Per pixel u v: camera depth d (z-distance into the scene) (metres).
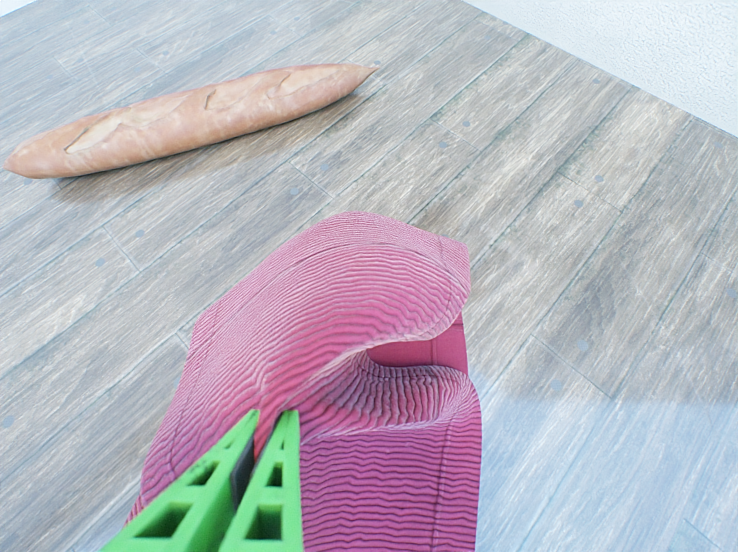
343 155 0.274
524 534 0.170
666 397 0.196
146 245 0.243
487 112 0.292
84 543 0.171
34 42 0.343
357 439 0.176
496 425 0.191
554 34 0.467
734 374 0.201
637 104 0.294
